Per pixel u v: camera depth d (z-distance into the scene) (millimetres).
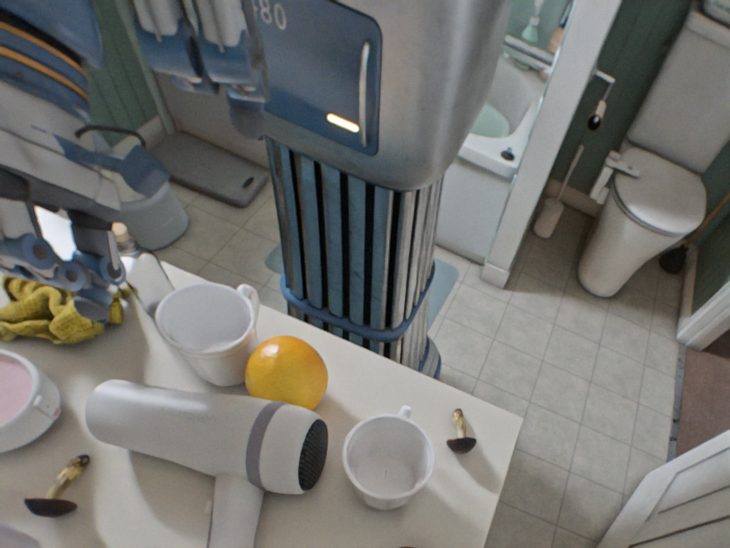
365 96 439
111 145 1507
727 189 1819
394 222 668
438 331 1606
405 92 447
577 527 1398
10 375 357
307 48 434
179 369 432
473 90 502
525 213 1469
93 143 286
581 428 1567
